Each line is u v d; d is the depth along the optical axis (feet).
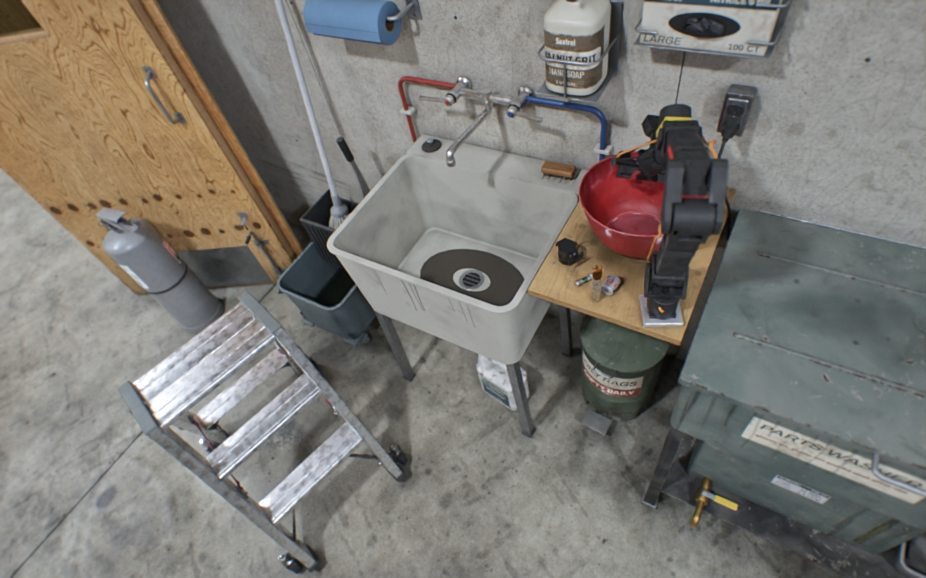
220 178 6.961
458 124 5.548
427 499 6.152
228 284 8.778
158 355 8.206
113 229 6.901
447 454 6.450
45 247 10.437
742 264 3.932
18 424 7.820
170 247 7.485
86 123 6.348
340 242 5.159
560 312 6.321
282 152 7.852
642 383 5.602
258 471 6.721
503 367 6.187
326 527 6.144
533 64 4.545
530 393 6.771
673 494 5.281
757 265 3.904
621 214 4.435
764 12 3.166
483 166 5.371
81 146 6.624
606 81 4.086
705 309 3.746
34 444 7.550
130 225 6.708
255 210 7.404
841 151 3.790
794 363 3.392
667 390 6.494
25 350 8.752
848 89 3.474
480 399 6.835
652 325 3.725
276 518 5.349
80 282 9.599
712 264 5.212
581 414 6.485
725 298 3.775
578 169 5.106
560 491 5.963
